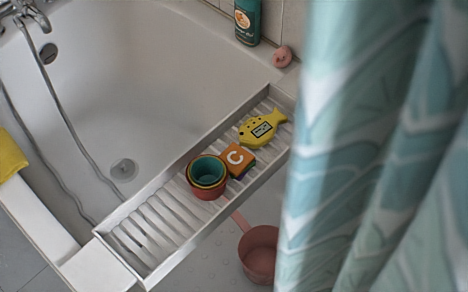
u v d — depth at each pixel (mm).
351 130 262
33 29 1355
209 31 1321
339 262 450
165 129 1638
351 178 314
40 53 1395
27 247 1567
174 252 962
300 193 289
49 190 1479
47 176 1504
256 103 1201
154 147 1607
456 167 169
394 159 219
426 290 208
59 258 967
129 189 1526
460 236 170
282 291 426
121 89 1635
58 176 1508
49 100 1496
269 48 1272
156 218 1047
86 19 1457
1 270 1520
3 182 1059
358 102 245
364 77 231
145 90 1638
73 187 1522
